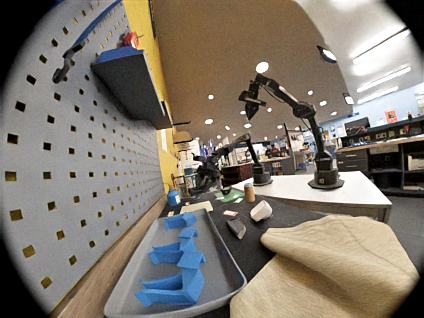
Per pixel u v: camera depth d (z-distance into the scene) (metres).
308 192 0.378
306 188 0.427
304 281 0.058
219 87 1.431
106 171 0.140
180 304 0.057
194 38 0.570
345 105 1.900
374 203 0.108
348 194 0.217
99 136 0.124
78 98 0.063
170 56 0.702
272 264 0.100
